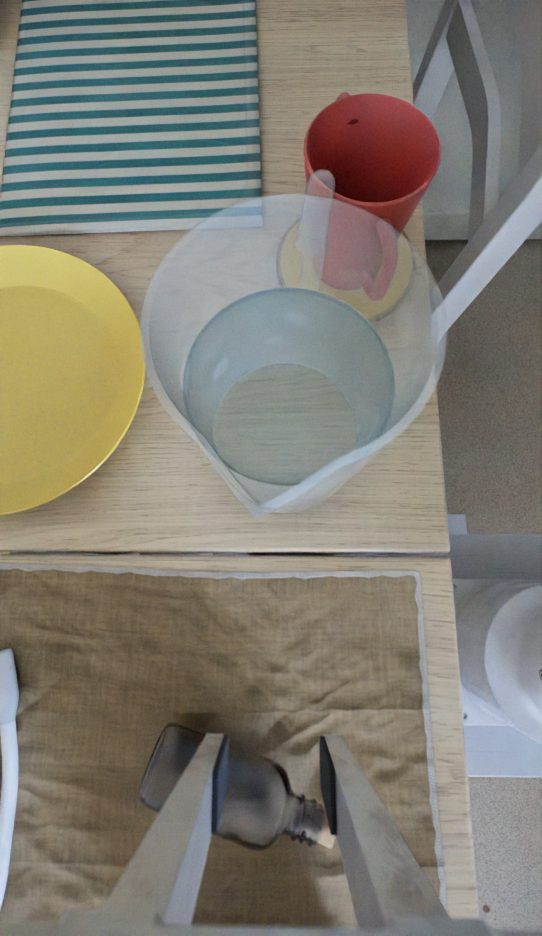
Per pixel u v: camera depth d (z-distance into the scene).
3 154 0.355
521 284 1.146
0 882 0.243
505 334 1.118
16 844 0.253
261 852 0.250
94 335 0.315
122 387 0.302
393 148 0.264
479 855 0.884
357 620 0.275
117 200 0.339
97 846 0.252
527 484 1.037
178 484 0.296
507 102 0.845
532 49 0.431
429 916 0.080
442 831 0.252
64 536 0.290
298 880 0.247
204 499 0.293
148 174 0.344
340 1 0.382
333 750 0.157
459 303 0.555
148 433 0.304
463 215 1.095
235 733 0.263
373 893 0.087
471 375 1.097
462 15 0.533
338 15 0.378
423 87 0.636
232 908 0.245
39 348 0.313
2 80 0.370
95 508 0.293
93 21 0.377
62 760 0.261
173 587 0.281
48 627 0.277
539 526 1.017
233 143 0.348
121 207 0.337
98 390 0.306
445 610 0.276
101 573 0.284
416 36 0.743
